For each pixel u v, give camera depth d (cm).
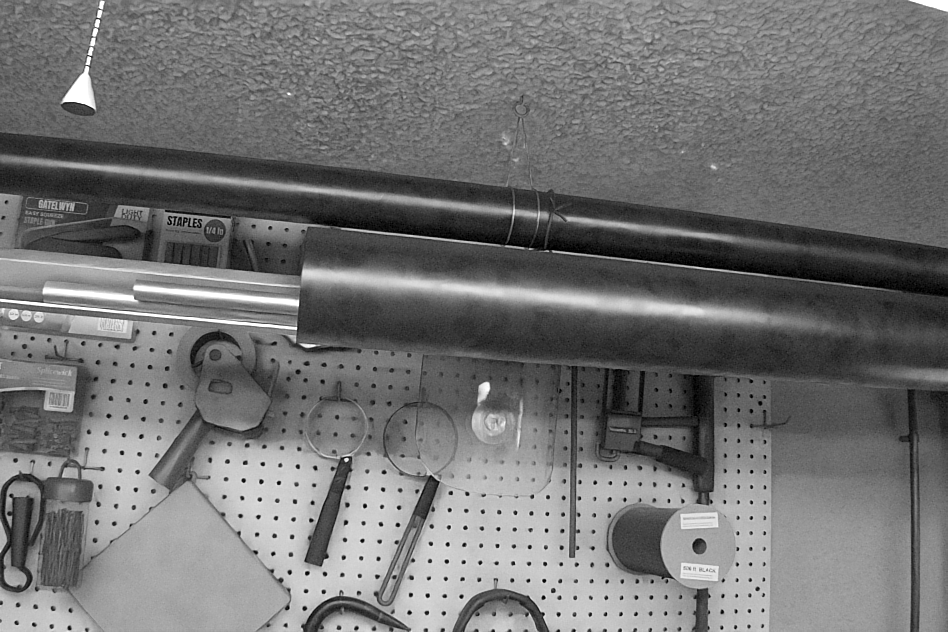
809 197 108.5
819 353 79.0
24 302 67.4
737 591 120.0
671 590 118.0
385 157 104.2
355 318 70.7
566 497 117.9
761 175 101.4
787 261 83.3
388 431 114.8
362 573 109.8
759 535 122.7
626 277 76.1
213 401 103.9
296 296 70.4
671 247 80.8
